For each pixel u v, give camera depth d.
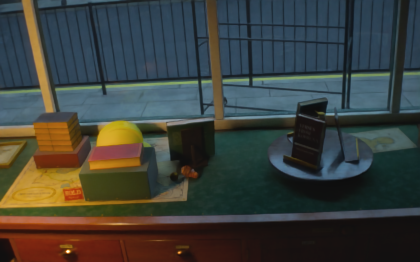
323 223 1.717
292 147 2.087
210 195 1.915
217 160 2.177
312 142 1.896
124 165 1.902
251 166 2.104
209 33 2.249
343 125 2.503
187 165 2.048
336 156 1.983
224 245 1.823
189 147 2.128
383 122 2.396
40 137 2.192
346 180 1.828
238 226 1.745
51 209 1.892
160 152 2.289
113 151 1.944
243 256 1.842
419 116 2.368
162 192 1.960
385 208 1.734
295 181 1.962
